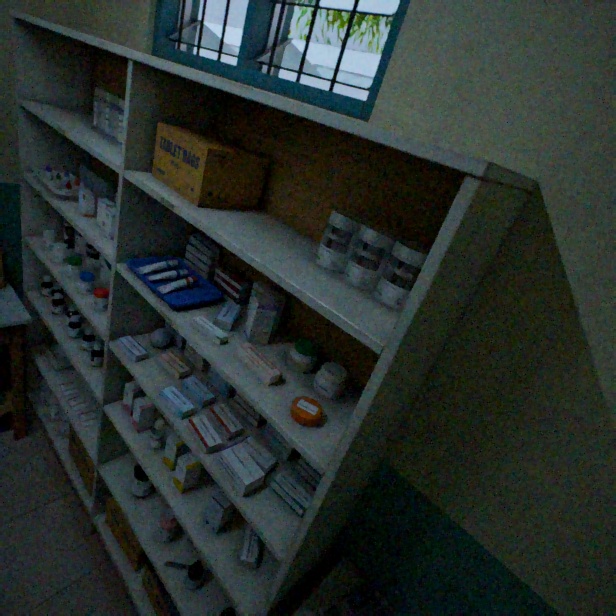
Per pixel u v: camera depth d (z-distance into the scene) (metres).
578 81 0.601
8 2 1.529
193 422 1.059
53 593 1.559
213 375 1.241
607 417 0.641
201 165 0.896
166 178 1.017
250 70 1.077
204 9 1.176
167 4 1.308
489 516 0.798
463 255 0.557
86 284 1.470
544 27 0.619
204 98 1.099
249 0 1.043
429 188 0.768
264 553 1.123
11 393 1.946
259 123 1.047
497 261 0.713
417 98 0.765
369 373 0.932
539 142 0.644
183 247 1.313
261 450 1.042
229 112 1.119
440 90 0.734
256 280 1.151
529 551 0.756
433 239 0.779
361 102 0.868
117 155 1.162
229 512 1.132
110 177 1.681
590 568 0.693
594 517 0.676
